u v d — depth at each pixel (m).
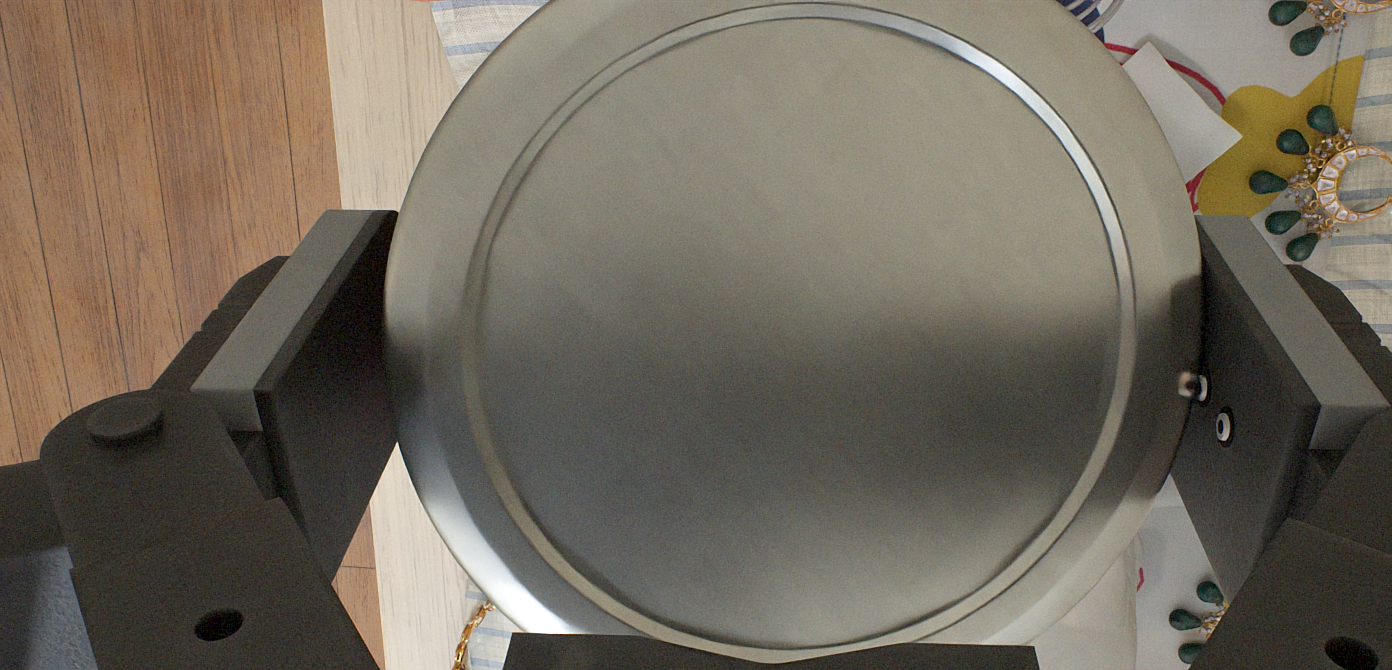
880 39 0.102
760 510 0.111
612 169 0.104
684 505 0.111
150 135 1.424
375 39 0.499
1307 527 0.070
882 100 0.104
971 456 0.111
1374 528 0.077
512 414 0.108
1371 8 0.443
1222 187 0.474
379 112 0.509
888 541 0.113
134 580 0.068
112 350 1.528
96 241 1.479
